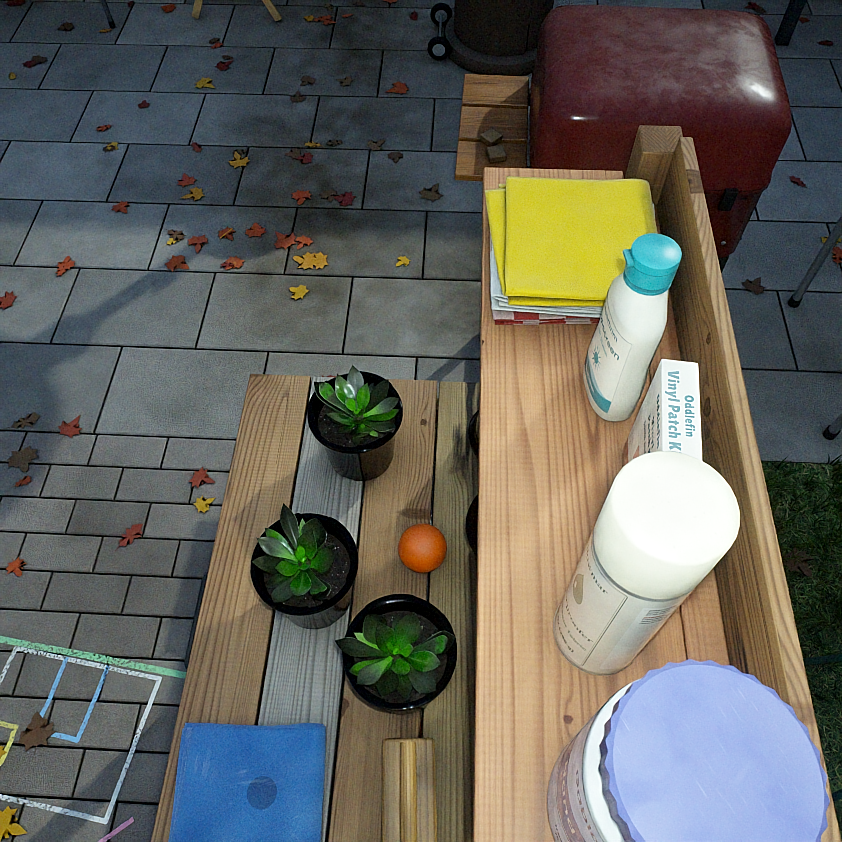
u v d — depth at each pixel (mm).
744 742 349
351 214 2551
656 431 525
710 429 618
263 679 970
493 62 2908
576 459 647
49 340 2281
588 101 1358
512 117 1600
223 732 921
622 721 354
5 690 1736
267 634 992
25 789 1626
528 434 661
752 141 1359
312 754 899
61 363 2232
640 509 385
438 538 999
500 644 564
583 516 619
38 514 1972
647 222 734
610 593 432
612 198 755
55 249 2481
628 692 365
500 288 708
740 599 542
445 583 1026
